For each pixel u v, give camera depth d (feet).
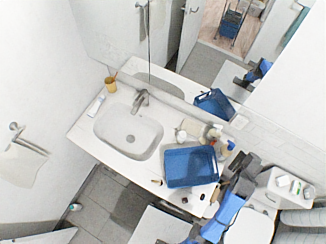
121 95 3.901
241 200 1.671
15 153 2.031
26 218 3.121
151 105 3.815
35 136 2.688
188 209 2.901
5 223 2.496
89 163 5.187
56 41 2.262
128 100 3.850
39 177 3.172
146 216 2.962
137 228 2.855
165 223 2.917
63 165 3.884
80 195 5.403
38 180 3.170
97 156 3.264
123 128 4.123
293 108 2.152
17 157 2.066
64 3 2.024
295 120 2.289
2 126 1.972
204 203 2.954
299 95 1.939
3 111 1.910
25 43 1.811
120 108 4.042
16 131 2.112
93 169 5.587
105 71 3.848
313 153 2.530
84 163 4.877
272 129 2.699
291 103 2.112
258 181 3.781
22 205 2.886
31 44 1.902
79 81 3.199
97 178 5.709
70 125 3.541
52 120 2.955
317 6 1.088
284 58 1.702
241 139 3.440
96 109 3.665
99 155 3.275
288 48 1.584
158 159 3.297
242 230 3.803
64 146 3.636
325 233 2.839
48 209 3.911
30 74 2.109
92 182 5.635
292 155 2.916
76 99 3.361
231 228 3.846
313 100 1.854
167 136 3.513
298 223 3.664
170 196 2.998
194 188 3.074
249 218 3.940
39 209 3.520
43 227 3.941
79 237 4.765
